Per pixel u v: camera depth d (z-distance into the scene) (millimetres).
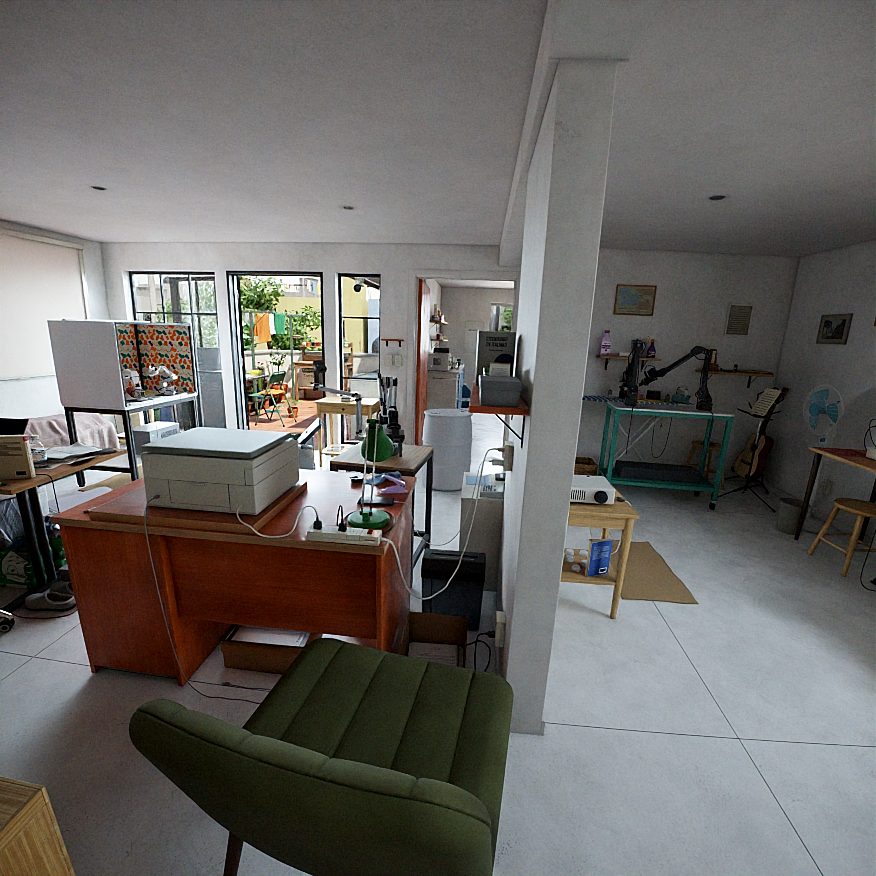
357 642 2045
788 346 4241
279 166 2411
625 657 2003
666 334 4417
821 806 1328
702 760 1495
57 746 1439
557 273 1197
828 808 1321
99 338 3413
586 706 1723
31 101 1679
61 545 2461
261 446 1615
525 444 1389
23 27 1234
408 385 4794
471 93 1606
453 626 1942
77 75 1504
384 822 591
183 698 1678
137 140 2074
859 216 2755
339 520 1654
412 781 635
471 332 8470
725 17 1135
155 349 4382
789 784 1404
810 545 3194
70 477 4031
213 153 2236
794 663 1974
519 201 2275
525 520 1384
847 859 1175
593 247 1172
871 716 1674
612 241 3962
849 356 3491
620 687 1824
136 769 1385
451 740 1101
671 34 1221
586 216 1155
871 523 3198
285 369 9167
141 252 4728
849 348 3494
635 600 2455
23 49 1341
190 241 4624
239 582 1613
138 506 1624
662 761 1491
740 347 4375
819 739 1574
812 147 1857
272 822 657
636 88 1514
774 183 2314
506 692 1252
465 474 2636
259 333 7198
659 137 1879
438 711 1184
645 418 4645
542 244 1236
